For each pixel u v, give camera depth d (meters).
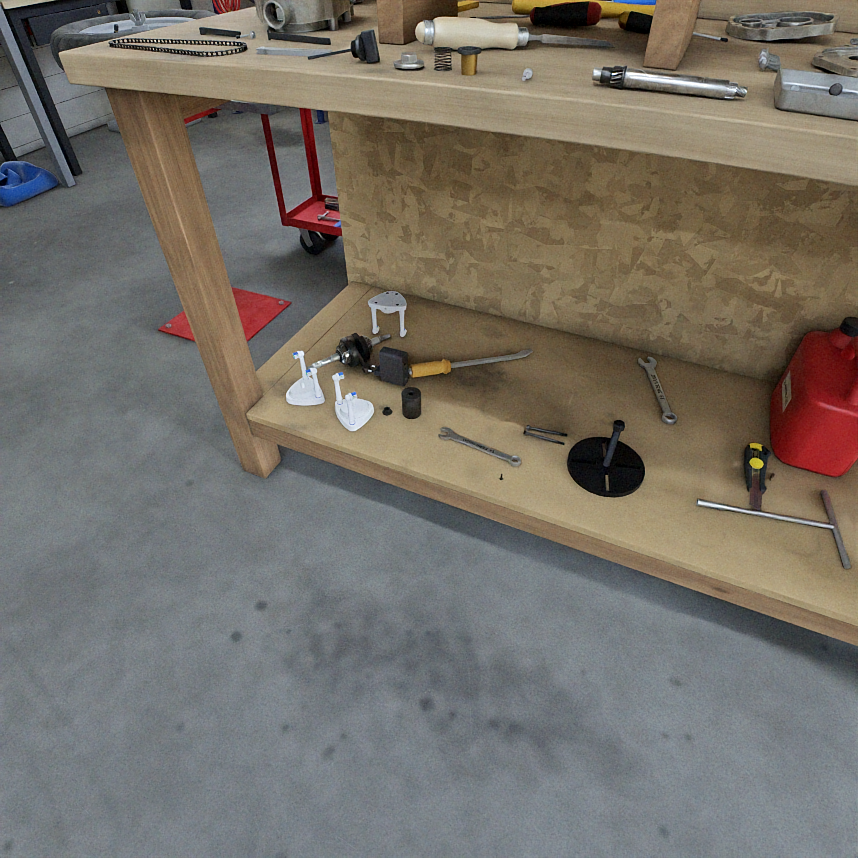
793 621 0.913
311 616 1.094
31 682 0.996
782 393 1.135
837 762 0.896
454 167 1.250
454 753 0.917
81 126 3.373
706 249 1.140
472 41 0.658
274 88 0.629
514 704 0.973
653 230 1.160
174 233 0.910
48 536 1.228
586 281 1.300
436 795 0.873
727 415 1.188
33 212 2.519
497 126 0.557
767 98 0.524
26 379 1.632
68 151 2.770
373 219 1.431
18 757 0.905
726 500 1.022
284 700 0.979
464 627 1.077
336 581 1.150
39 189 2.652
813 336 1.103
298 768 0.900
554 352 1.350
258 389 1.217
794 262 1.084
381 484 1.337
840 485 1.046
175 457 1.402
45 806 0.854
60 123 2.689
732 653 1.034
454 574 1.161
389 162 1.307
